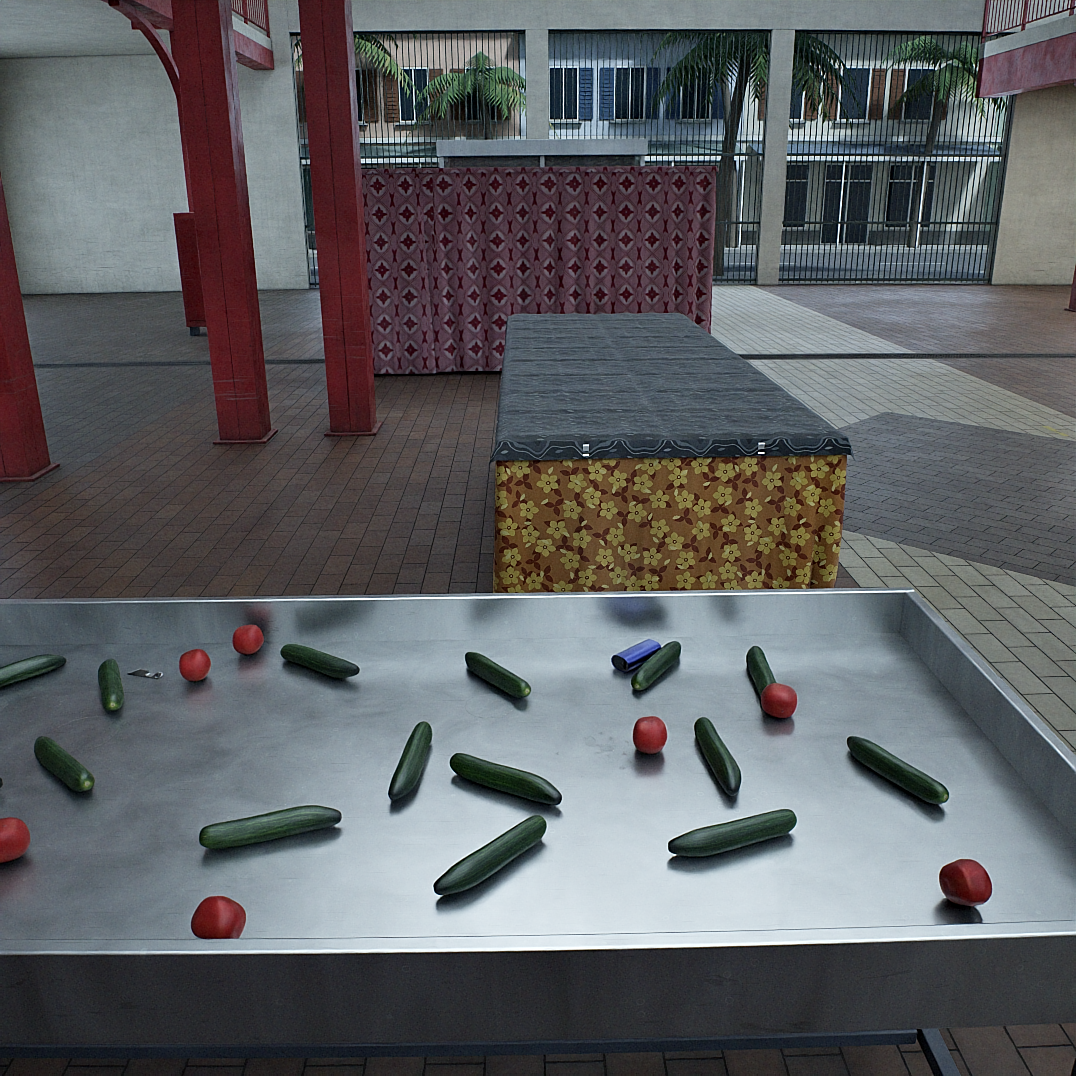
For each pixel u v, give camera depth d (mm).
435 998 1068
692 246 9029
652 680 1794
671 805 1450
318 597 1968
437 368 9370
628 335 4933
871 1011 1086
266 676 1849
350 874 1307
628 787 1496
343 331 6867
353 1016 1075
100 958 1043
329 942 1057
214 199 6361
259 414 6875
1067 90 17147
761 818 1359
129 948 1047
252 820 1362
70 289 18054
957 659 1734
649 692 1779
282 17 16563
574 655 1924
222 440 6910
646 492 2961
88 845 1365
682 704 1737
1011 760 1539
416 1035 1086
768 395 3494
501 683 1775
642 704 1738
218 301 6584
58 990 1058
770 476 2948
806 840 1368
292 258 17942
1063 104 17227
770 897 1257
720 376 3839
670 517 2989
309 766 1556
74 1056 1725
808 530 3005
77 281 18007
